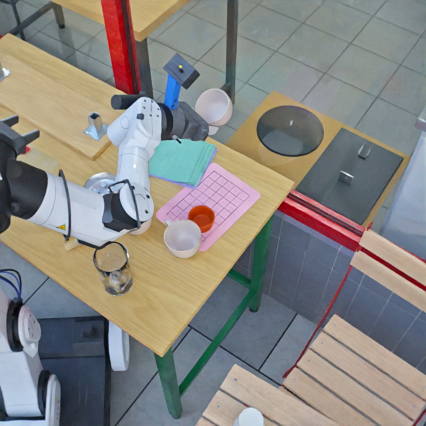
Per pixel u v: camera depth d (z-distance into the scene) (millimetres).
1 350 1489
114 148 1663
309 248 1843
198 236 1453
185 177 1588
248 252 2113
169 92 1285
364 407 1570
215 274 1426
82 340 1942
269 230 1750
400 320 1815
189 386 2061
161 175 1594
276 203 1548
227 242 1479
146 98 1243
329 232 1752
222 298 2263
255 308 2178
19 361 1615
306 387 1606
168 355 1481
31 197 923
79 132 1673
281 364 2106
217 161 1632
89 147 1640
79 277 1423
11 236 1493
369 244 1511
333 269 1844
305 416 1301
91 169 1619
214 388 2056
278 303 2248
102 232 1022
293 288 2099
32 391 1682
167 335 1335
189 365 2107
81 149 1636
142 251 1465
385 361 1646
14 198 908
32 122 1702
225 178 1594
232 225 1509
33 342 1578
